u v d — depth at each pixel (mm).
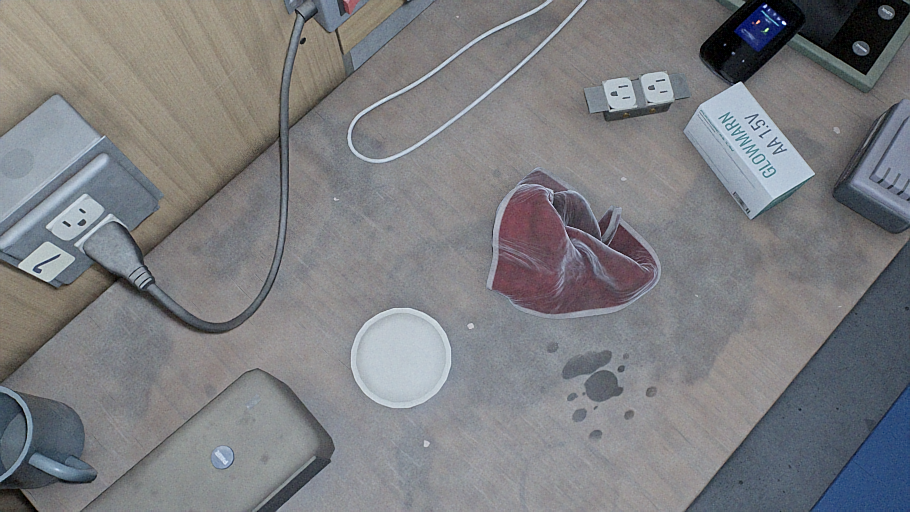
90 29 496
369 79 794
